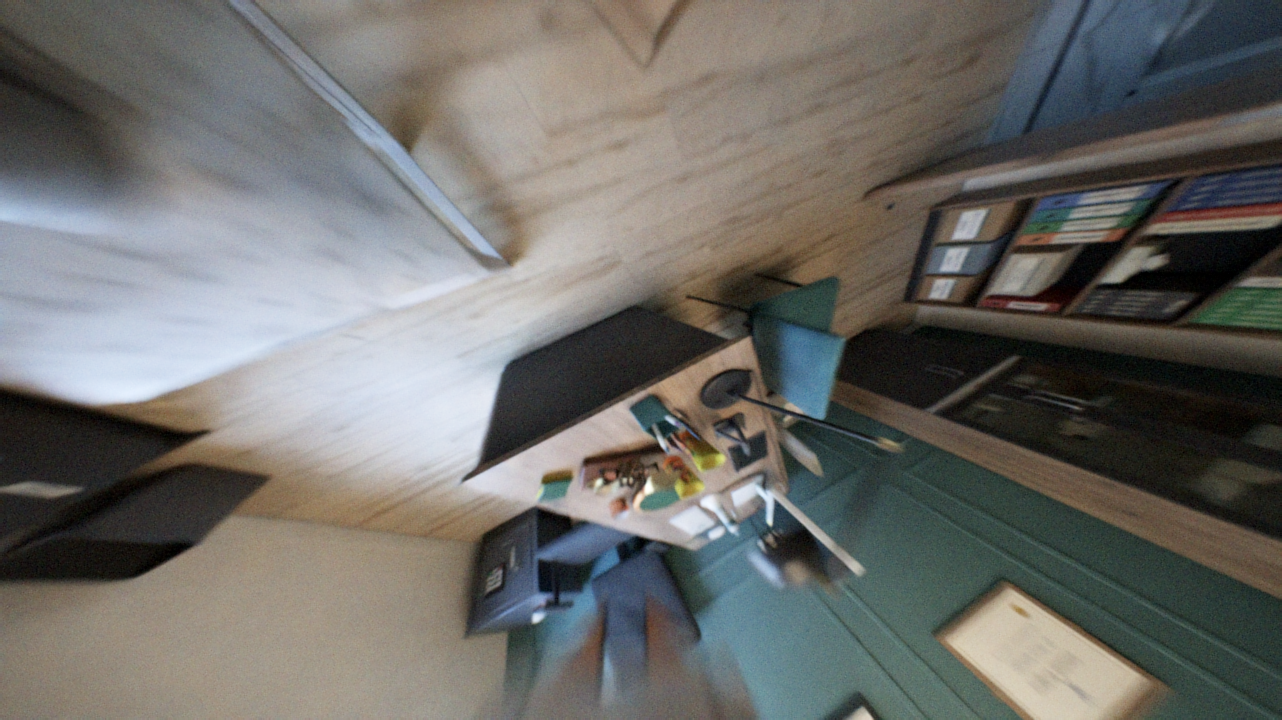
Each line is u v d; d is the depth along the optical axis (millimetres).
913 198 1506
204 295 243
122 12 165
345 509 1183
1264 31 1424
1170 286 1214
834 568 350
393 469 1165
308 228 245
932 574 1121
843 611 1119
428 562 1417
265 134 208
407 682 1047
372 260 274
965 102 1269
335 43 545
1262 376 1294
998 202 1413
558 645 1355
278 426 896
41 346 223
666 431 543
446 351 973
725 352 586
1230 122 645
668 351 681
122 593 741
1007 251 1487
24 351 221
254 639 851
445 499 1389
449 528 1531
